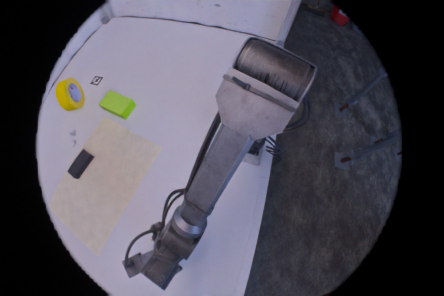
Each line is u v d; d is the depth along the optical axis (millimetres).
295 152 1341
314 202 1202
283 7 636
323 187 1245
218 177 192
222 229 489
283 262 1052
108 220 481
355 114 1508
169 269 241
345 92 1601
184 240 229
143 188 523
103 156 554
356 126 1458
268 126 161
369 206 1193
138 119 610
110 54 733
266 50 155
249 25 771
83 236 457
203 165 197
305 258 1061
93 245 450
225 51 751
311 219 1158
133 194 514
